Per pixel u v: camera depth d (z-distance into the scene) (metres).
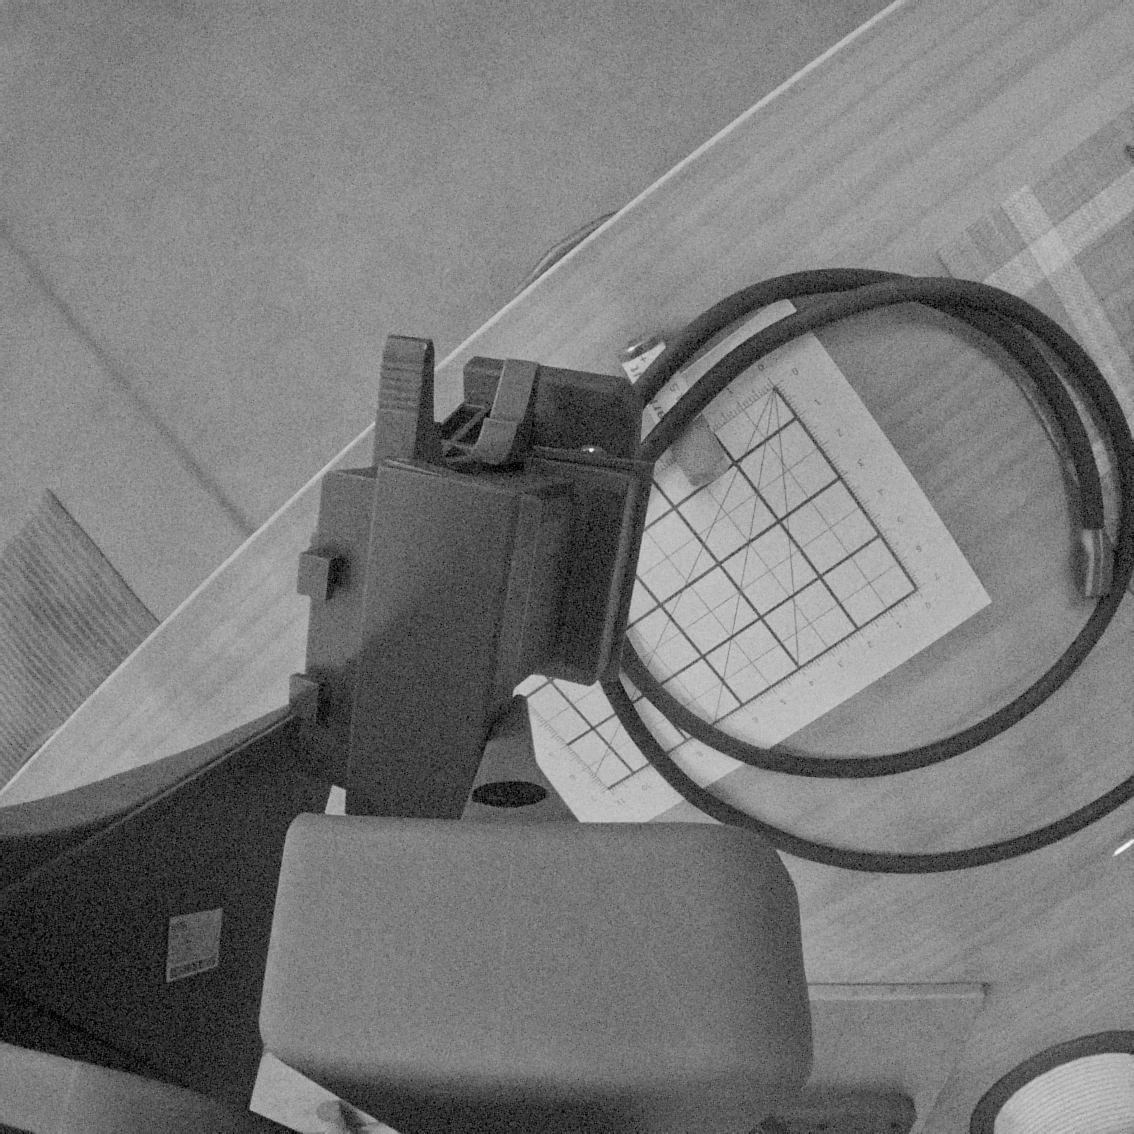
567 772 0.331
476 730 0.116
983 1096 0.382
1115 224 0.235
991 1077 0.378
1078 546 0.270
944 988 0.351
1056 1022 0.360
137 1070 0.082
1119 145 0.226
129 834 0.084
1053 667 0.291
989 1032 0.365
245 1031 0.109
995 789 0.315
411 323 1.132
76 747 0.365
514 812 0.088
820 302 0.249
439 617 0.115
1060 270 0.244
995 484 0.274
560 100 1.006
